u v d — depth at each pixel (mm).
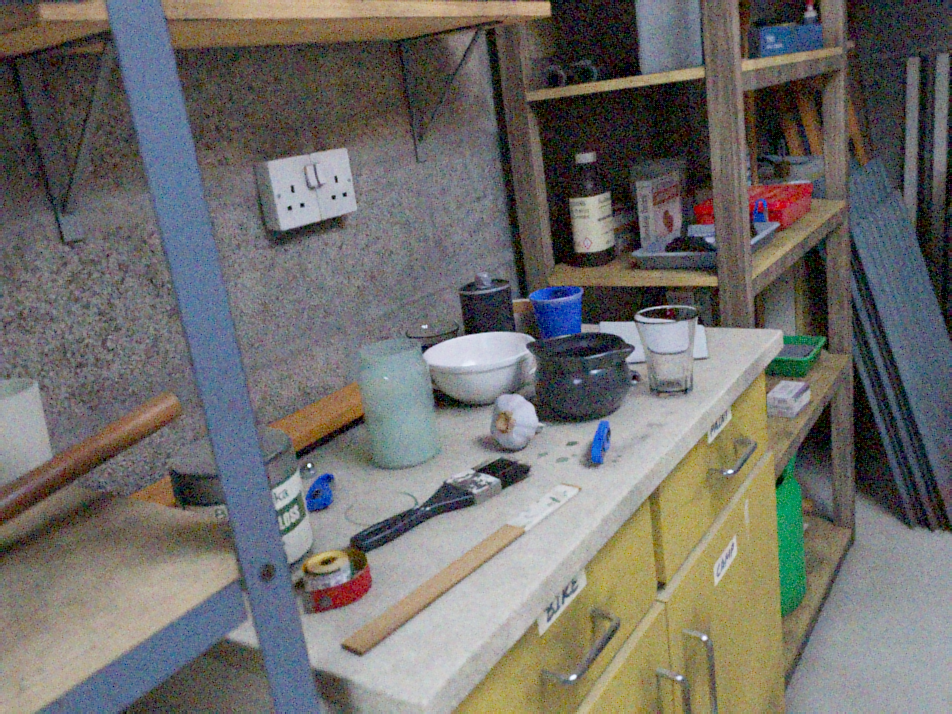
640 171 2048
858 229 2079
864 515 2307
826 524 2193
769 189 1821
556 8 1692
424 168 1373
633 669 933
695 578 1079
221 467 515
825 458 2659
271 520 549
